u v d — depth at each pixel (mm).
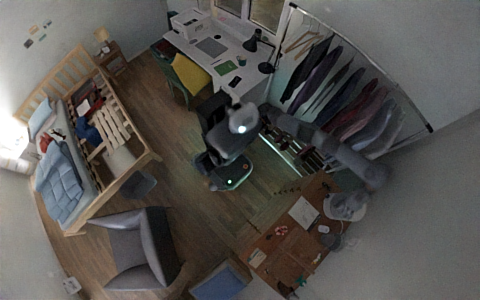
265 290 1090
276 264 763
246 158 1842
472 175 276
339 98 800
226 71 1600
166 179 2001
